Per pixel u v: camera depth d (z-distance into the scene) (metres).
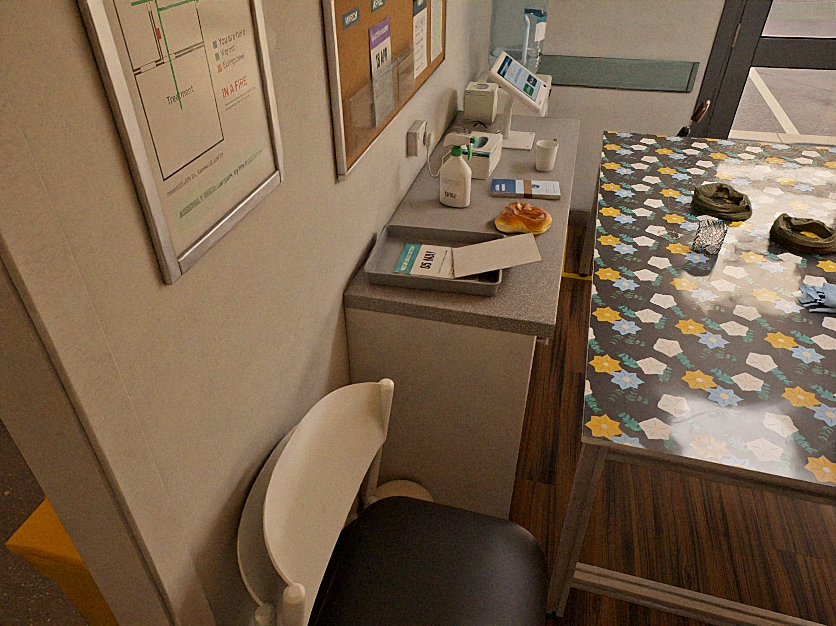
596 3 2.919
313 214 1.191
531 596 1.203
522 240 1.524
